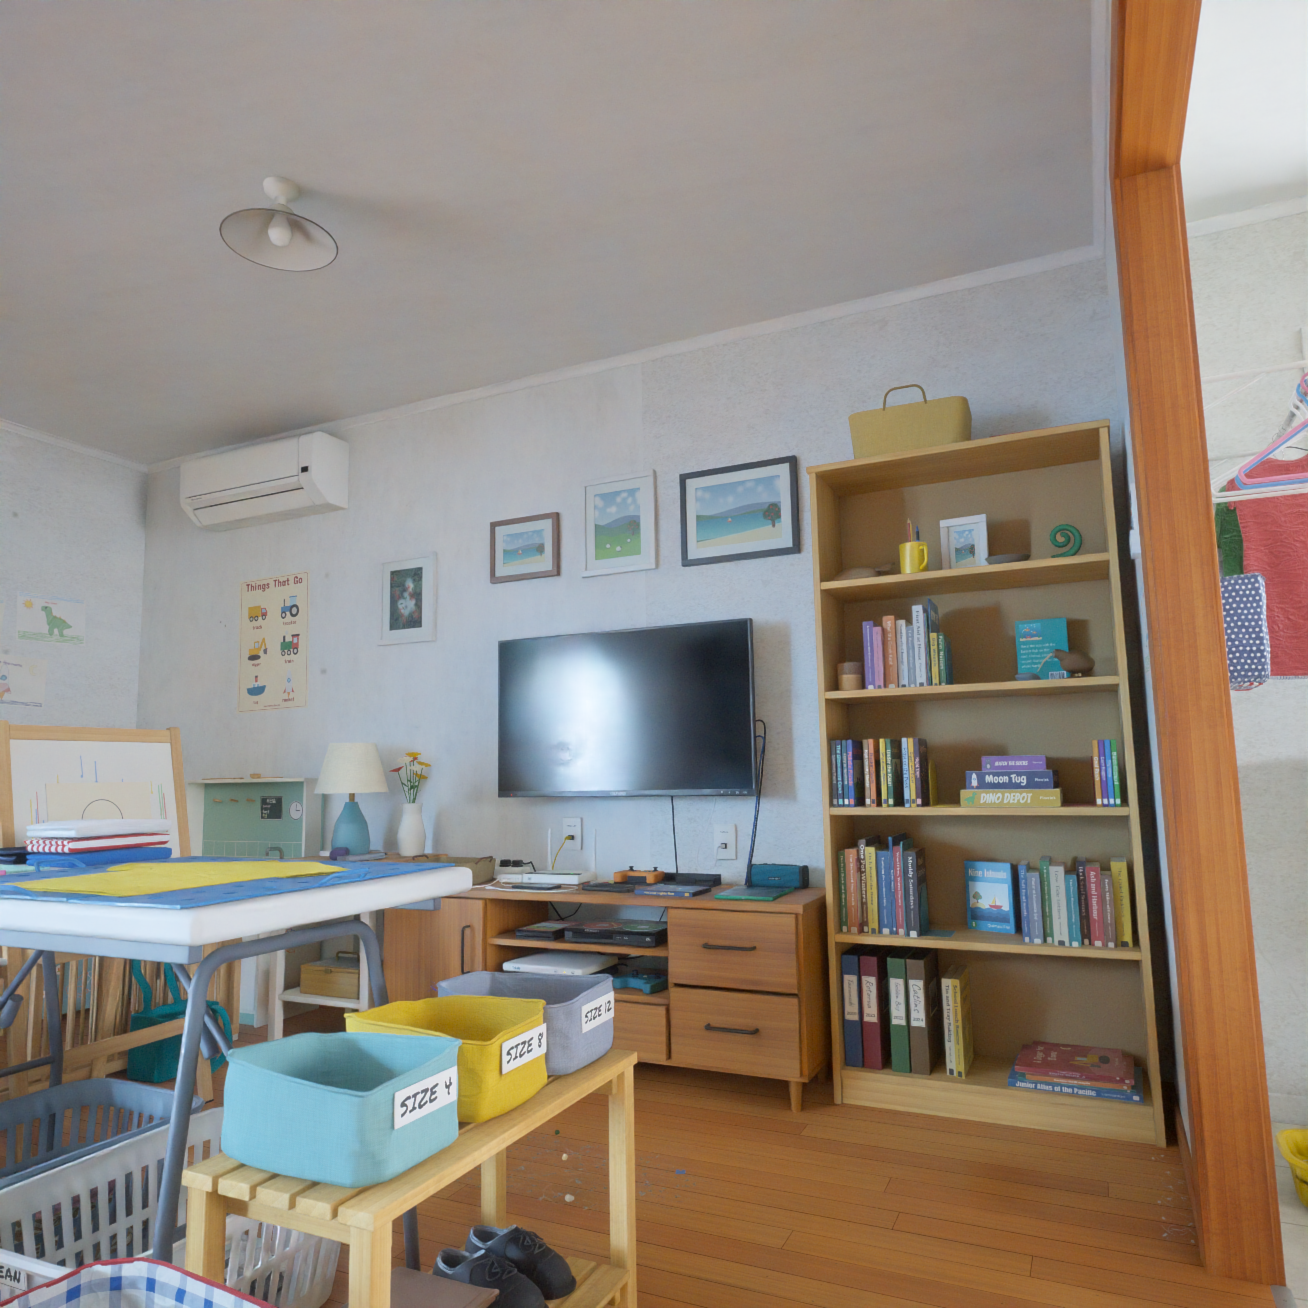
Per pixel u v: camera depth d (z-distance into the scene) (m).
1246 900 1.706
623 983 2.791
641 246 2.722
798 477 3.107
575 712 3.225
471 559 3.653
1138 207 1.900
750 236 2.682
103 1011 2.806
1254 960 1.692
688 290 2.976
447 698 3.634
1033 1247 1.772
